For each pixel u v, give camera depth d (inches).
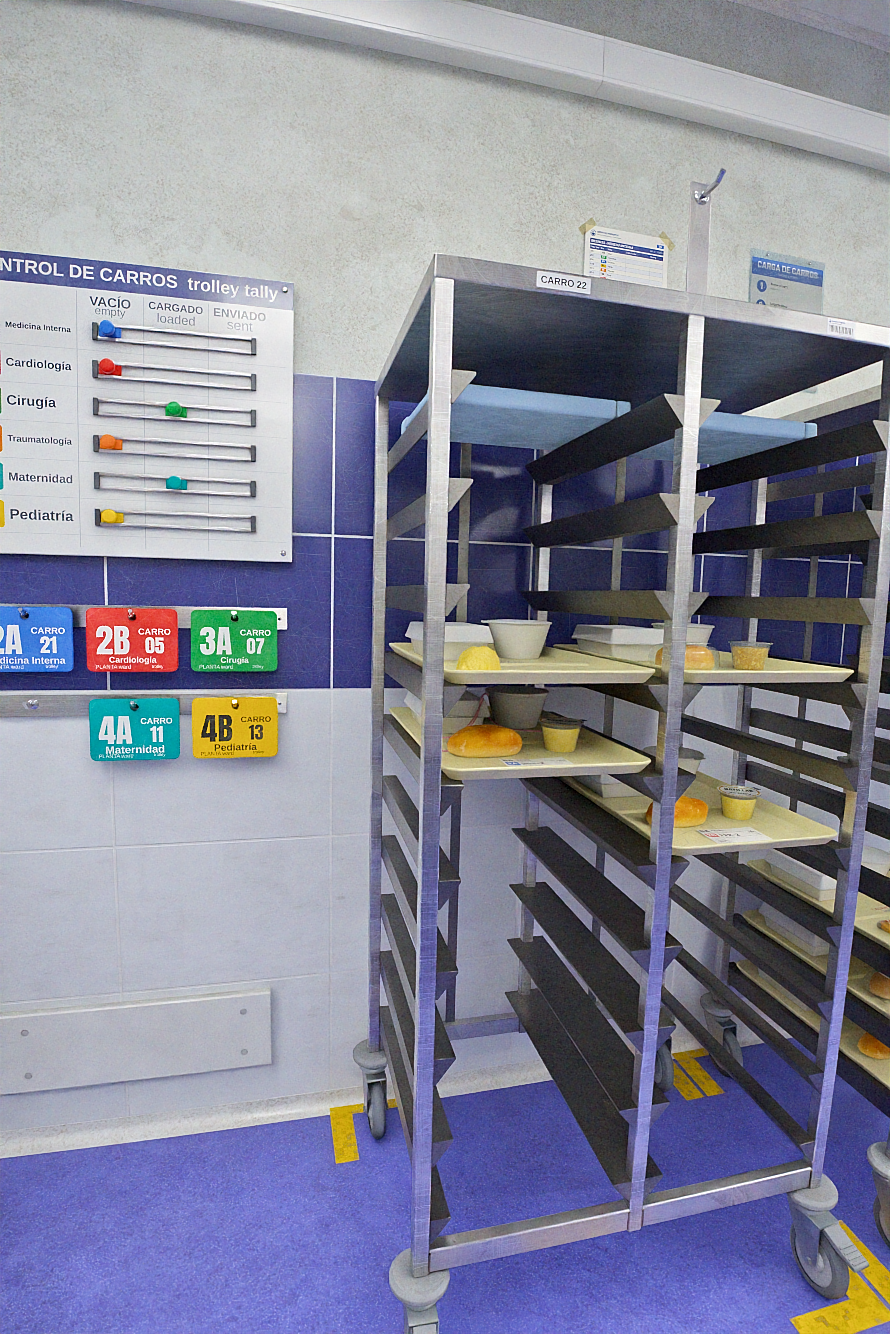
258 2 49.52
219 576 55.71
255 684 57.43
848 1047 56.06
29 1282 45.06
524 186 58.03
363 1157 57.49
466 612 58.35
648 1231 50.92
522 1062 68.13
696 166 61.67
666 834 40.15
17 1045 55.21
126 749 54.03
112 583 53.76
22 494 50.74
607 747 45.19
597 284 35.21
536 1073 68.39
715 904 71.71
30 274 49.10
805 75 63.32
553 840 59.23
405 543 59.16
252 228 53.18
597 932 65.09
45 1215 50.37
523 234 58.51
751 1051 72.59
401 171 55.41
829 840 43.95
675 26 59.61
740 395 50.75
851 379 68.41
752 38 61.56
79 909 55.98
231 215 52.69
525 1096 65.39
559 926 54.79
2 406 49.70
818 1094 45.95
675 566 38.33
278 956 60.65
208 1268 46.95
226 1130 59.89
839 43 63.82
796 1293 45.92
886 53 65.22
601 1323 43.92
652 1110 42.40
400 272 56.37
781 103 60.94
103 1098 58.25
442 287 33.47
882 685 51.54
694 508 38.15
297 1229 50.40
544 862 54.25
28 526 51.10
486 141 56.79
